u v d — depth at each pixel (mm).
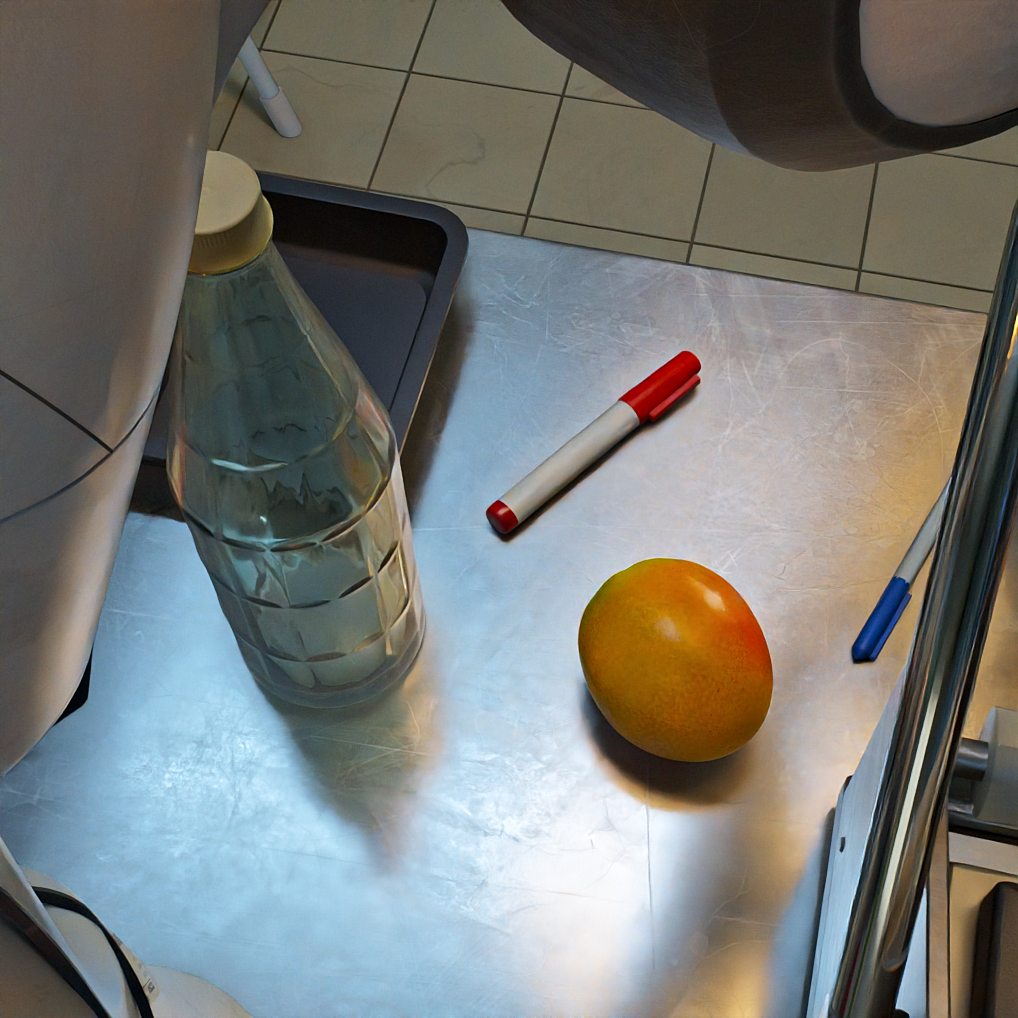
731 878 690
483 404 811
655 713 664
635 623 668
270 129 2039
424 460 795
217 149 2027
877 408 805
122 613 758
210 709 733
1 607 218
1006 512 357
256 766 719
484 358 824
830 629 746
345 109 2053
